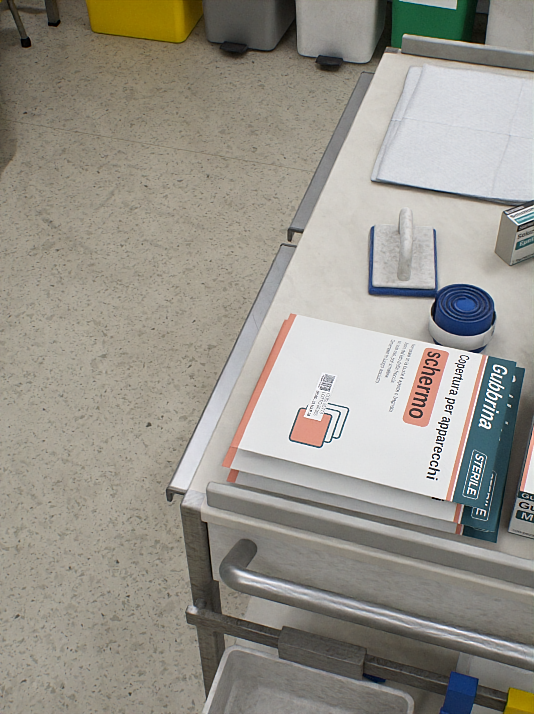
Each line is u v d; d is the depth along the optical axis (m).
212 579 1.059
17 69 3.279
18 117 3.082
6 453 2.170
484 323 1.065
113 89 3.182
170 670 1.815
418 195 1.294
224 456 1.005
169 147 2.954
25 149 2.962
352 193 1.300
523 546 0.925
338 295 1.166
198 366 2.338
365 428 0.945
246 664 1.094
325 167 1.389
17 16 3.293
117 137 2.996
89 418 2.234
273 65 3.263
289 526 0.946
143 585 1.938
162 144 2.966
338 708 1.105
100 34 3.427
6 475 2.129
